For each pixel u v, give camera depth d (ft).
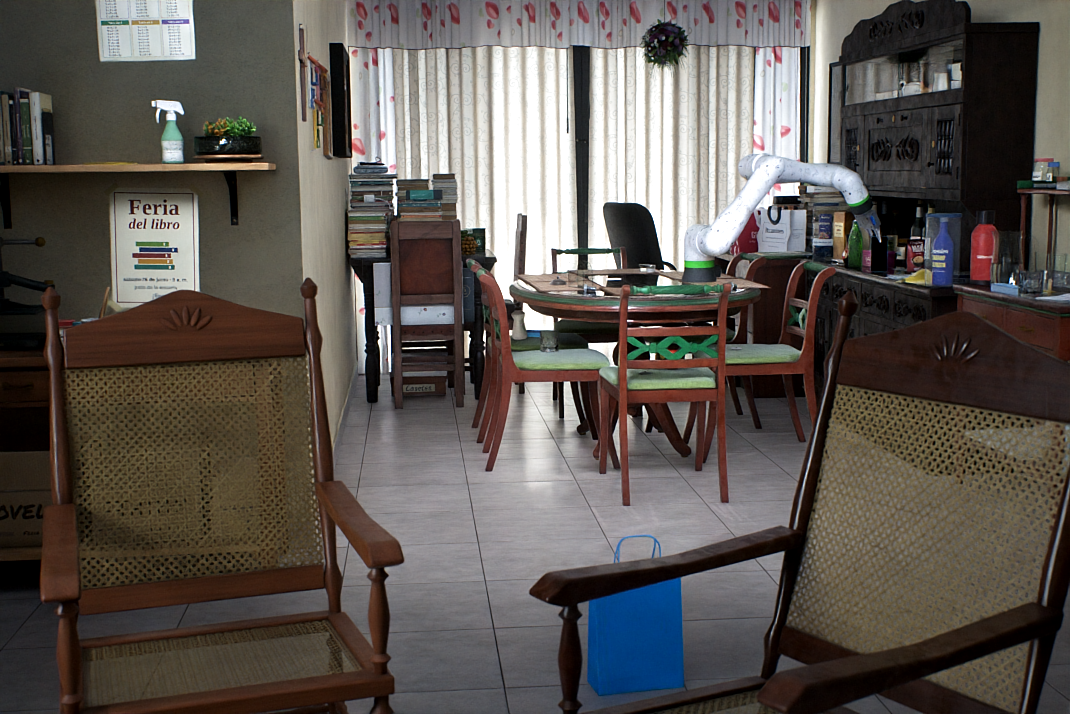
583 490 17.828
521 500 17.331
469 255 24.761
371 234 24.200
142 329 8.979
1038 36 18.110
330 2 21.519
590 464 19.380
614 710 7.277
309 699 7.630
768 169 19.350
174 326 9.034
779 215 25.468
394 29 26.675
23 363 13.193
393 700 10.859
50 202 14.503
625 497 16.986
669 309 17.789
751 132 27.784
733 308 18.834
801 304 19.991
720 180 27.759
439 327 23.942
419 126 27.115
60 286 14.630
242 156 13.923
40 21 14.246
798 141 27.960
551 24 26.820
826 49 27.243
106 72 14.372
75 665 7.225
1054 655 11.689
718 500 17.206
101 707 7.386
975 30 17.915
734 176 28.081
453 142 27.181
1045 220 18.023
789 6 27.166
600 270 22.402
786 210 25.322
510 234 27.628
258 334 9.210
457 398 24.117
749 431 21.642
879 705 10.648
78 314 14.687
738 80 27.699
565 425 22.338
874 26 21.307
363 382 27.123
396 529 16.010
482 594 13.531
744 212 19.296
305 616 9.039
